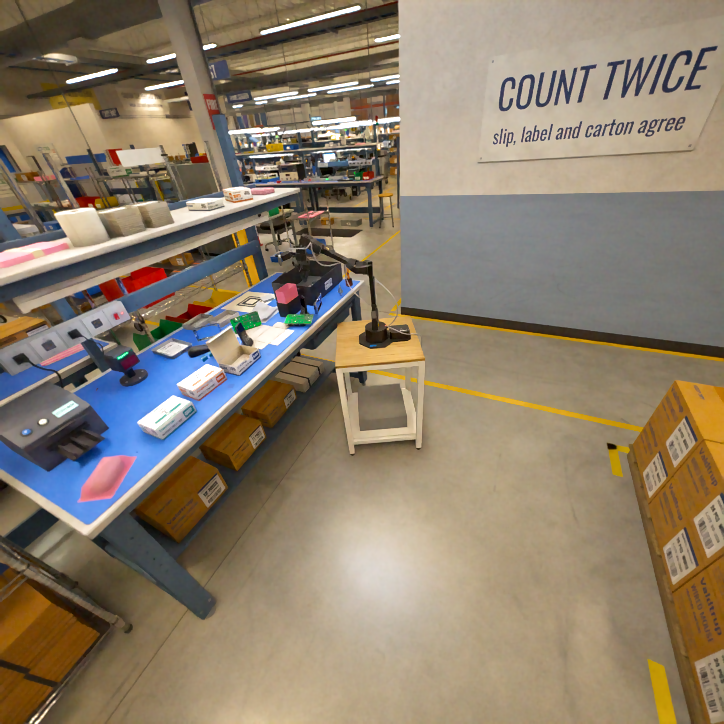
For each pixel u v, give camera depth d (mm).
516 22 2020
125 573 1618
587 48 1952
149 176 4126
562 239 2565
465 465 1961
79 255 1052
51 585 1110
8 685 1082
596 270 2589
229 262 2002
